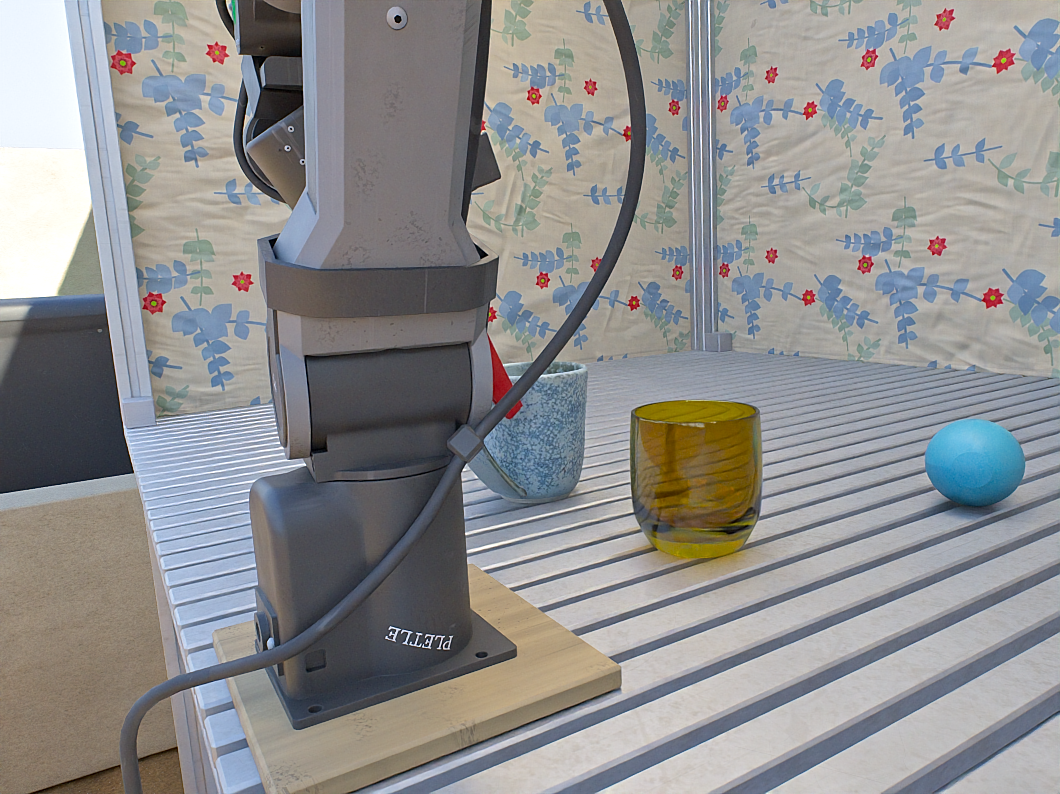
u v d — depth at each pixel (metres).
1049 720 0.295
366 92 0.227
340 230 0.250
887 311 1.197
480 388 0.302
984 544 0.444
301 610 0.285
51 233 3.931
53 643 1.565
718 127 1.457
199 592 0.434
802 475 0.607
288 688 0.289
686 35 1.445
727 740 0.274
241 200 1.083
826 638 0.344
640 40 1.397
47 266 3.939
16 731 1.549
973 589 0.386
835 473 0.608
